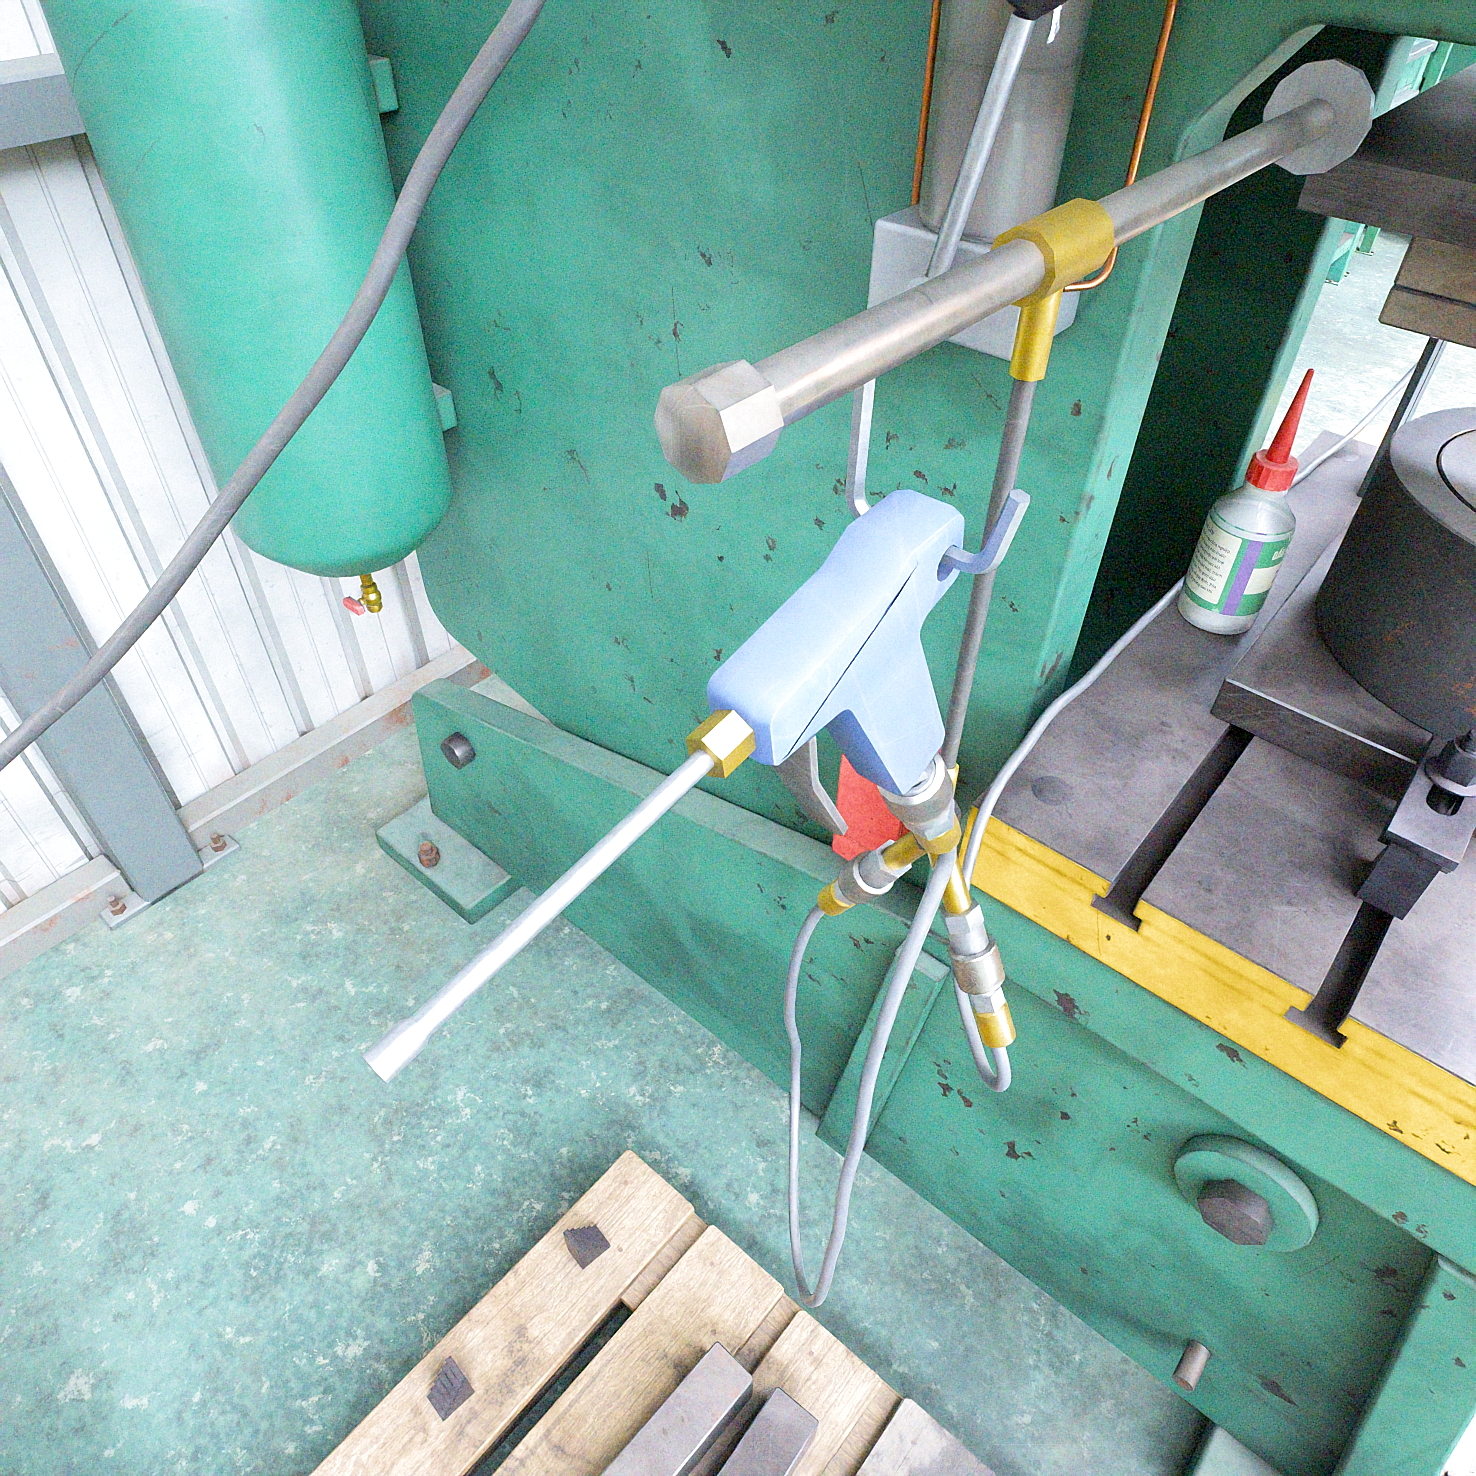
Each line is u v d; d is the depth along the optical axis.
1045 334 0.333
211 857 1.643
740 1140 1.328
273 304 0.836
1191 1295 0.960
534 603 1.190
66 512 1.323
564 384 0.942
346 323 0.589
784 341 0.748
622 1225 1.136
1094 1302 1.089
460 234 0.926
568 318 0.890
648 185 0.753
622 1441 0.985
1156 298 0.582
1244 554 0.759
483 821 1.534
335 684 1.797
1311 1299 0.846
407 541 1.034
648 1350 1.045
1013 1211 1.100
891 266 0.574
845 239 0.669
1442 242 0.507
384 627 1.824
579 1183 1.284
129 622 0.674
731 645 0.984
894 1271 1.212
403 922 1.571
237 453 0.930
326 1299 1.179
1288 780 0.693
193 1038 1.421
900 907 0.962
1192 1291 0.956
